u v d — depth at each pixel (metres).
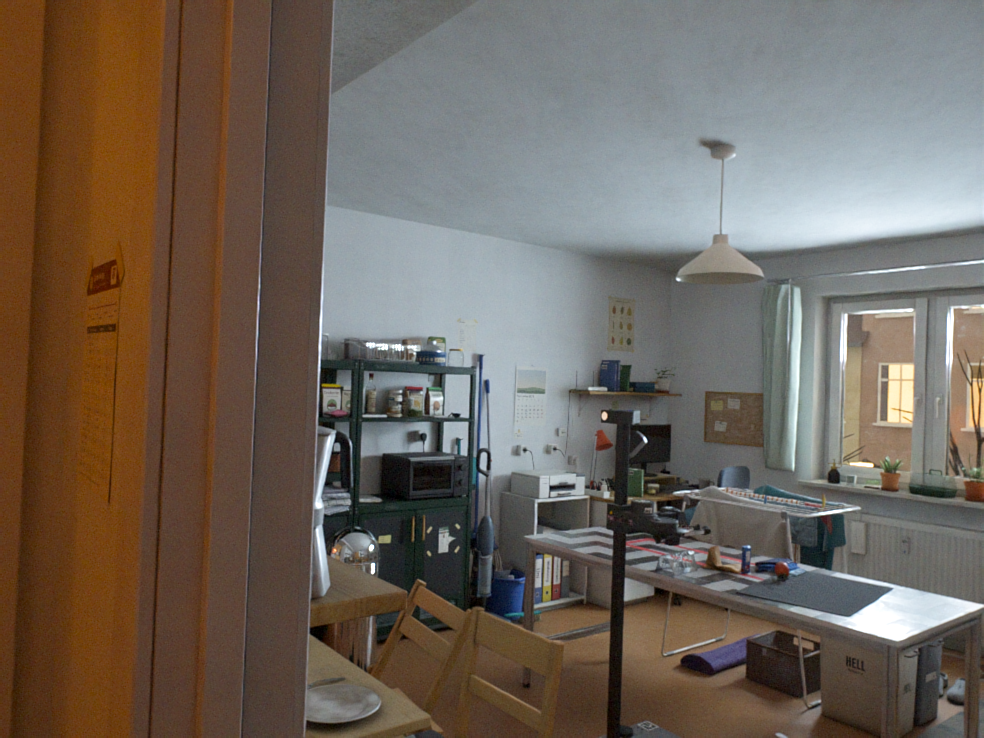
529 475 4.994
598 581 5.140
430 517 4.380
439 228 4.846
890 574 4.685
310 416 0.574
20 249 0.792
